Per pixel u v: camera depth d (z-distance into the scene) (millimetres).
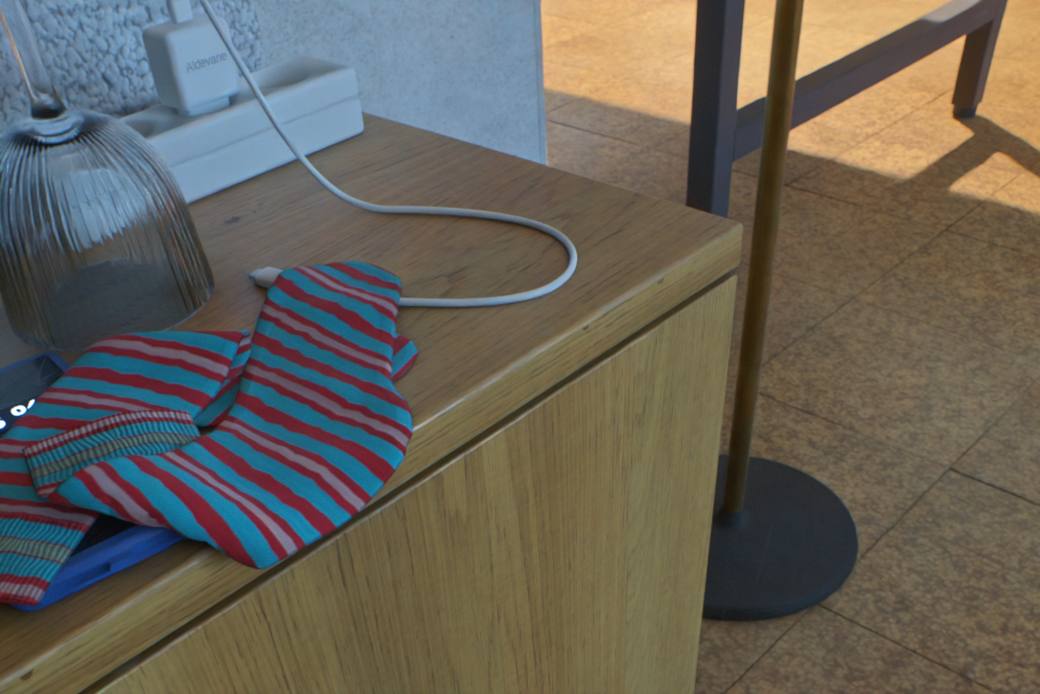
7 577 338
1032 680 985
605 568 589
